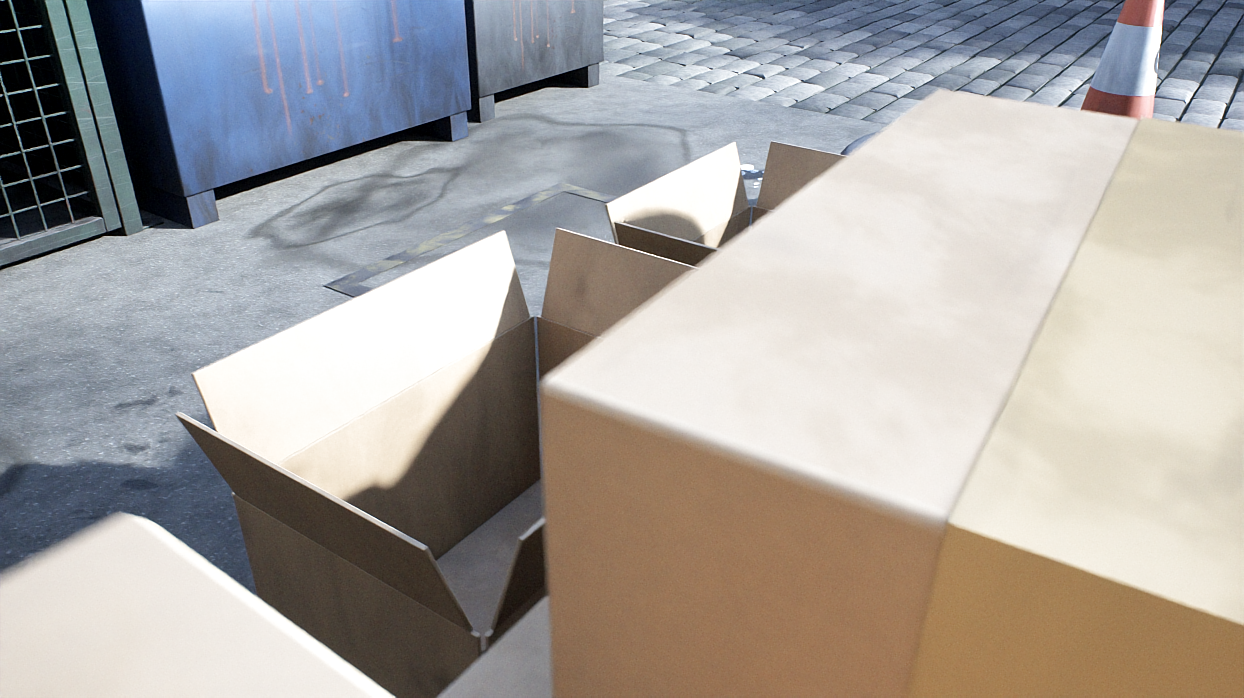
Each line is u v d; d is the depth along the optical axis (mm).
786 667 189
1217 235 268
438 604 622
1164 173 317
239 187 2036
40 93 1802
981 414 184
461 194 2020
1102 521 155
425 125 2379
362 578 682
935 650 167
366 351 856
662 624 203
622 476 191
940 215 279
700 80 2971
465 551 1016
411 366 897
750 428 178
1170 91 2973
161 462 1163
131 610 107
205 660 101
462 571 989
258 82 1839
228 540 1040
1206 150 341
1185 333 214
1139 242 262
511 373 1027
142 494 1107
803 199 288
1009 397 189
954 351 206
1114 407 186
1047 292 233
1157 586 142
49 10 1560
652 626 205
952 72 3150
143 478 1134
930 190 298
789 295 229
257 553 769
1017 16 4158
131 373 1348
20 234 1779
